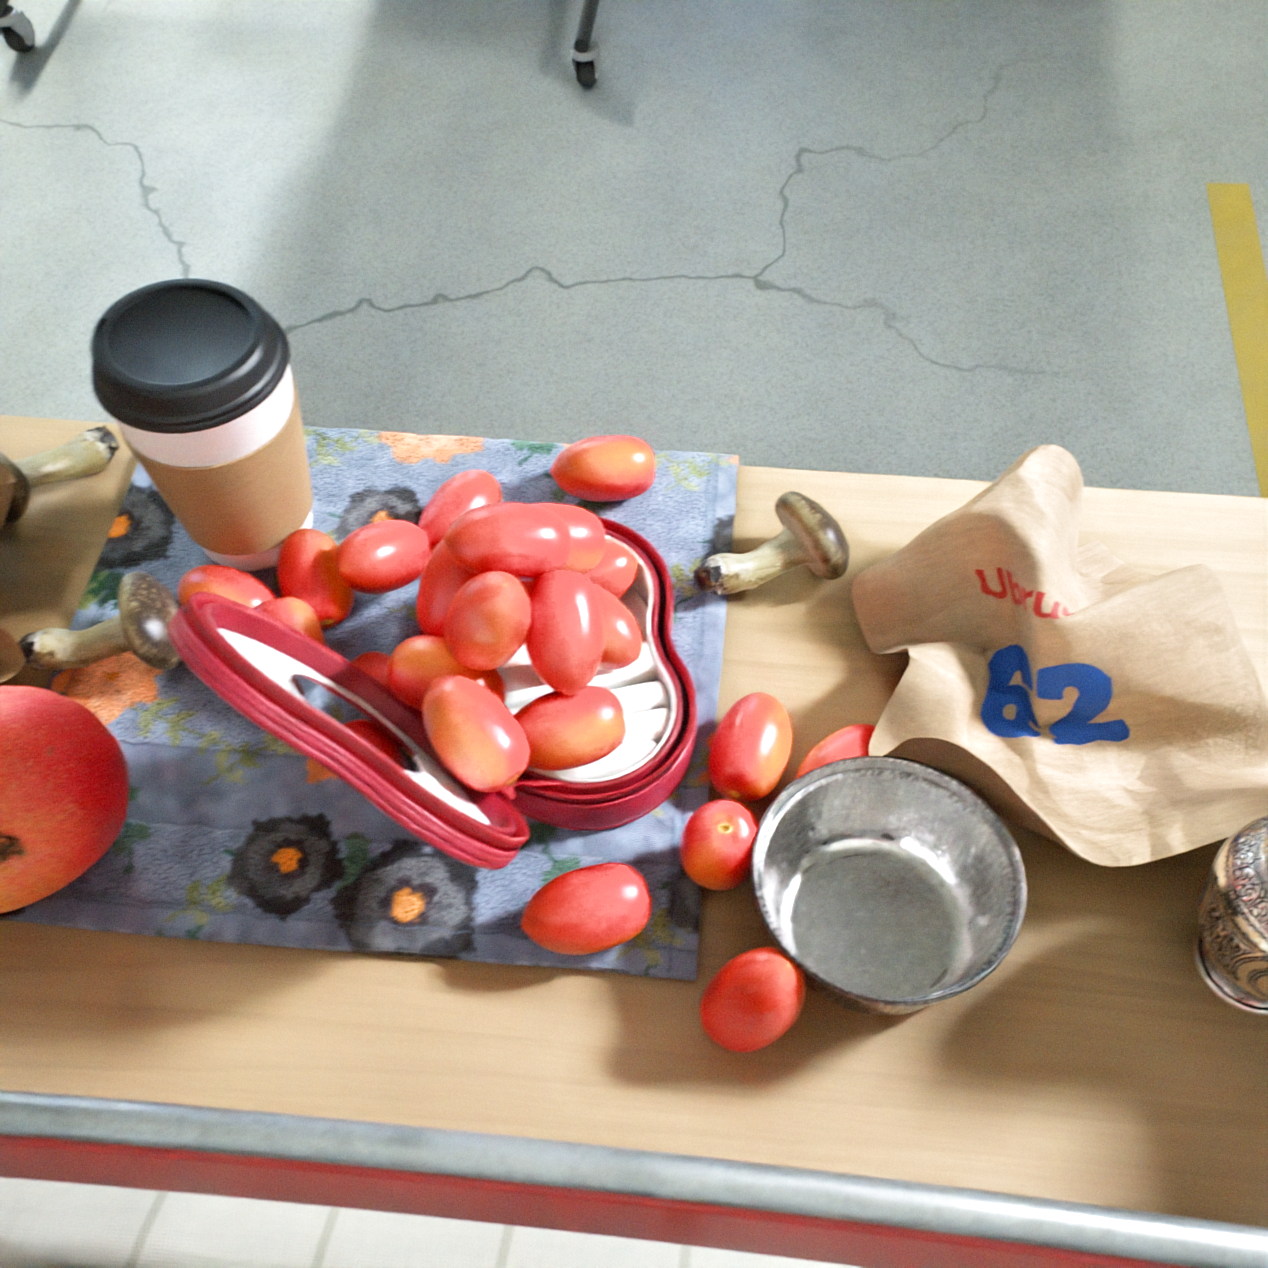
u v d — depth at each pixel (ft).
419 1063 1.473
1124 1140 1.413
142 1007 1.517
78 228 7.044
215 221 7.057
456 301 6.685
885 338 6.464
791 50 7.762
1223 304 6.520
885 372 6.339
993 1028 1.478
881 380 6.311
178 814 1.631
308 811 1.628
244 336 1.590
